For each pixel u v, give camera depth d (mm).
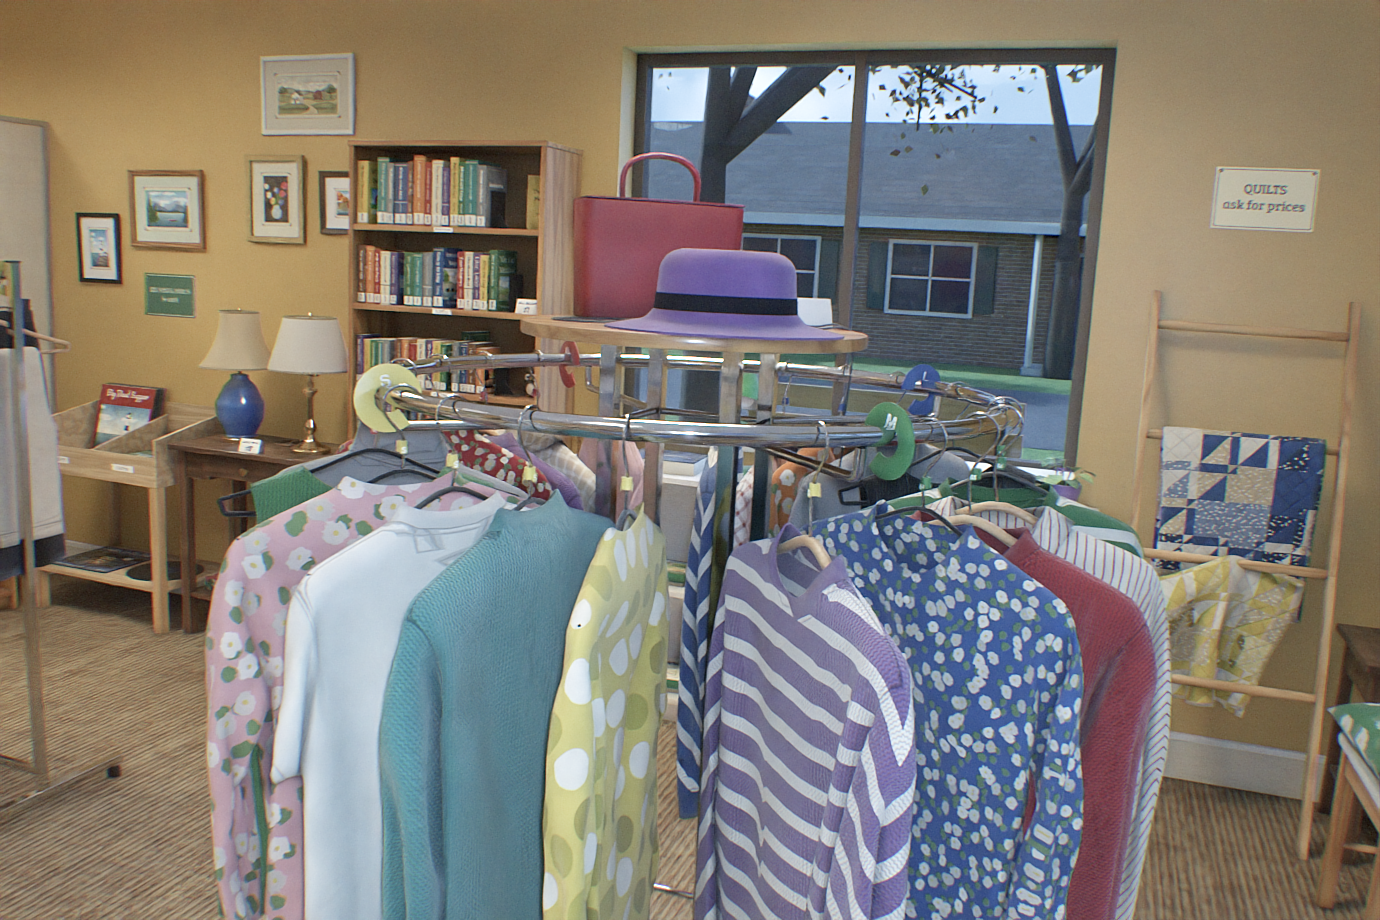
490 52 3922
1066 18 3260
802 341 1424
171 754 3260
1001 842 1224
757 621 1355
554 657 1292
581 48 3801
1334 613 3231
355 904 1259
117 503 4805
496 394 3845
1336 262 3103
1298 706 3300
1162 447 3264
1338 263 3102
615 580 1124
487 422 1247
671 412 1759
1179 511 3182
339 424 4369
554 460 1949
